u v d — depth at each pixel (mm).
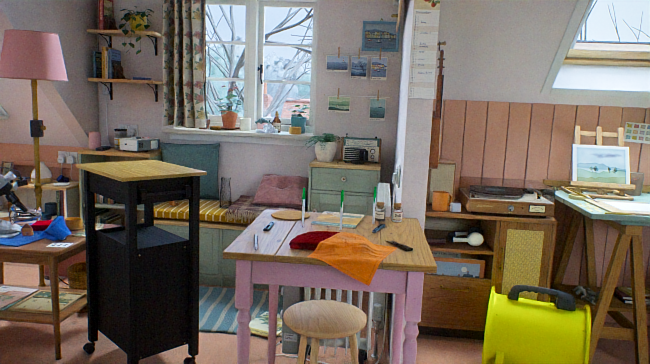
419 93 2089
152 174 2128
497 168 3036
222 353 2517
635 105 2893
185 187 2221
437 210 2710
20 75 2659
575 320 2157
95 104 3784
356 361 1922
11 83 3319
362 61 3527
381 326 2567
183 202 3580
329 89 3616
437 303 2748
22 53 2662
